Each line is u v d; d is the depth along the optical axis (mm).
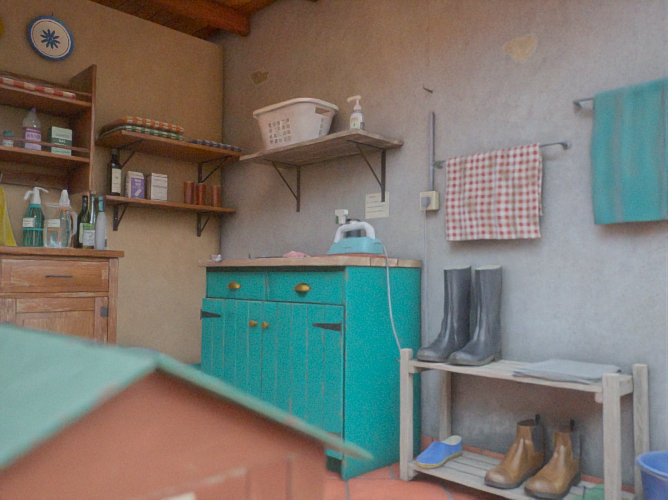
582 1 2111
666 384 1863
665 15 1911
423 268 2568
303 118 2782
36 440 583
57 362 774
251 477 831
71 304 2629
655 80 1860
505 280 2282
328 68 3065
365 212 2830
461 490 2102
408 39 2685
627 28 1995
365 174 2842
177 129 3155
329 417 2227
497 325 2220
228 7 3476
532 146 2158
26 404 666
